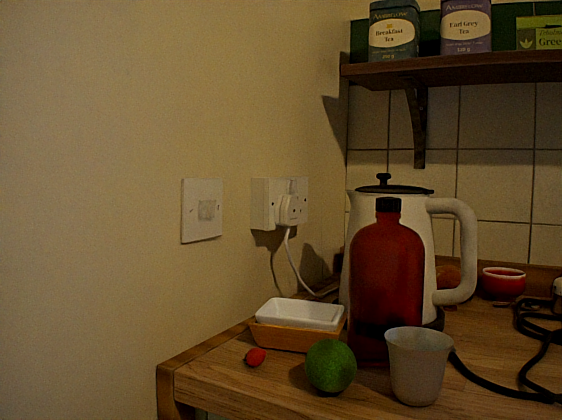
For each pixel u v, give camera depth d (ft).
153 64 1.804
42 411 1.432
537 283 2.962
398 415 1.519
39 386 1.425
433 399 1.563
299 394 1.663
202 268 2.136
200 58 2.050
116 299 1.701
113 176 1.661
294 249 2.959
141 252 1.798
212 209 2.114
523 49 2.605
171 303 1.964
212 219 2.145
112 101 1.640
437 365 1.530
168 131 1.895
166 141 1.887
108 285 1.665
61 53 1.448
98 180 1.605
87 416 1.597
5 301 1.322
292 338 2.009
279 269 2.794
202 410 1.953
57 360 1.487
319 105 3.180
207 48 2.089
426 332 1.715
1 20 1.256
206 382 1.763
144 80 1.767
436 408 1.560
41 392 1.431
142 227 1.796
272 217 2.447
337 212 3.579
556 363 1.880
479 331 2.326
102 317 1.648
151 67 1.796
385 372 1.853
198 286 2.117
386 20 2.933
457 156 3.272
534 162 3.027
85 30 1.521
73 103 1.501
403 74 2.877
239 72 2.318
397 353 1.562
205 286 2.163
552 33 2.509
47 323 1.452
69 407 1.529
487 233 3.193
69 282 1.521
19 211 1.355
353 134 3.635
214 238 2.204
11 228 1.335
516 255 3.106
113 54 1.632
